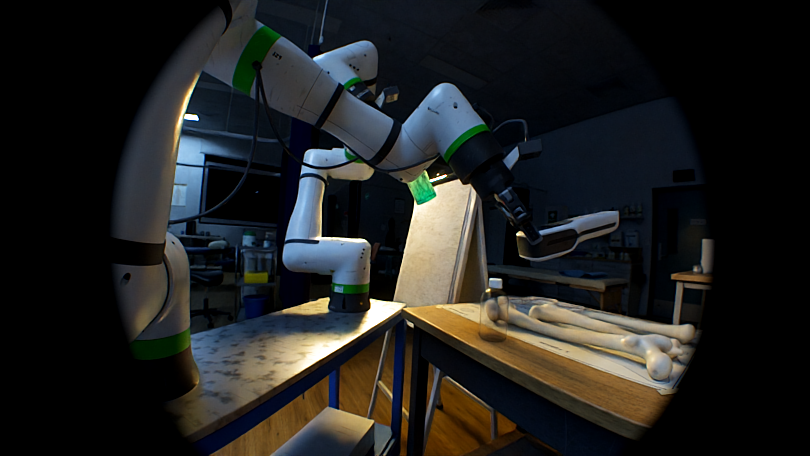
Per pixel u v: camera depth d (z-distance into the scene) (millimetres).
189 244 6167
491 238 7070
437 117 492
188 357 378
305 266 900
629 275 3728
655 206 3863
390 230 8847
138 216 200
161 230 234
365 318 849
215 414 320
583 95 4123
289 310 878
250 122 5934
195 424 287
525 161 6227
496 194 478
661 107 3686
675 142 3538
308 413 1423
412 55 3572
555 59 3352
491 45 3247
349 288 907
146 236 212
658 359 366
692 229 3398
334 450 790
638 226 4087
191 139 6099
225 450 1026
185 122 5745
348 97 492
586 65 3360
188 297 388
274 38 400
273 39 398
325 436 852
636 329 610
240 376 432
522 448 944
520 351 519
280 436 1204
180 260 347
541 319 699
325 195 7866
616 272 3903
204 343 542
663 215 3805
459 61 3640
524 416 456
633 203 4083
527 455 903
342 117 491
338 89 474
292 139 2070
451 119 481
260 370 463
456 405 1605
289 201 1885
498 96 4493
